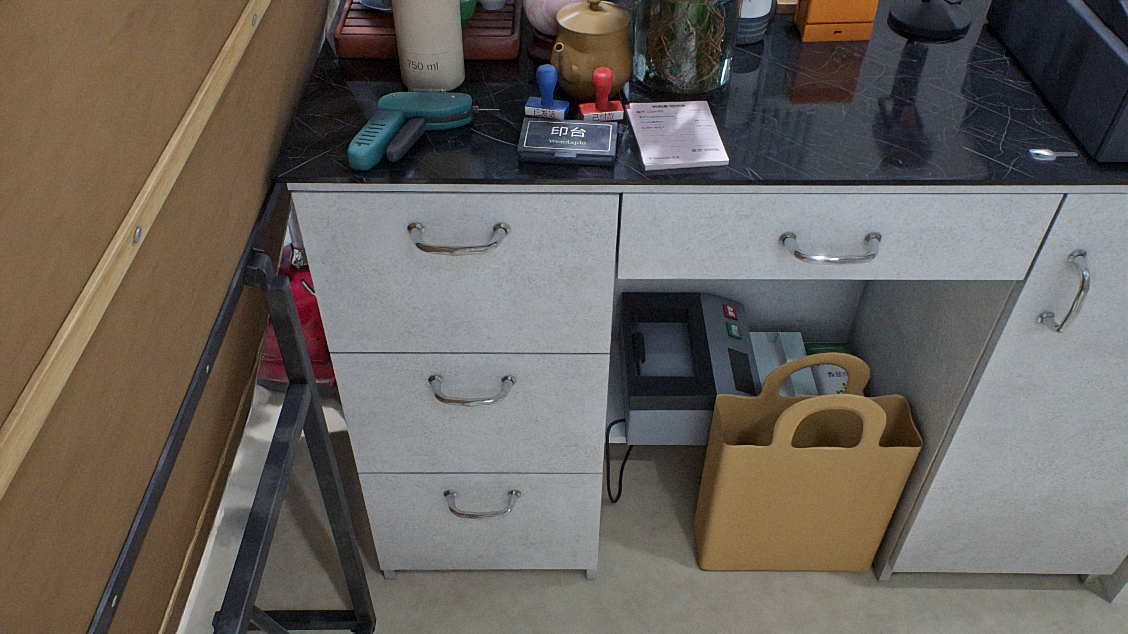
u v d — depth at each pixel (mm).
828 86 1159
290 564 1658
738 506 1518
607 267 1108
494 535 1497
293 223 1741
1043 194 1039
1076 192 1037
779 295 1721
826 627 1579
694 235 1075
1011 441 1337
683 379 1543
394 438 1327
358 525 1719
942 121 1099
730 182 1010
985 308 1228
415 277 1118
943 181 1011
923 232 1074
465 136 1067
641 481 1799
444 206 1045
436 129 1072
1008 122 1097
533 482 1401
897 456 1428
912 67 1196
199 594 1615
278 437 1074
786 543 1592
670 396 1516
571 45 1079
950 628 1581
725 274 1117
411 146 1034
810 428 1545
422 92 1079
